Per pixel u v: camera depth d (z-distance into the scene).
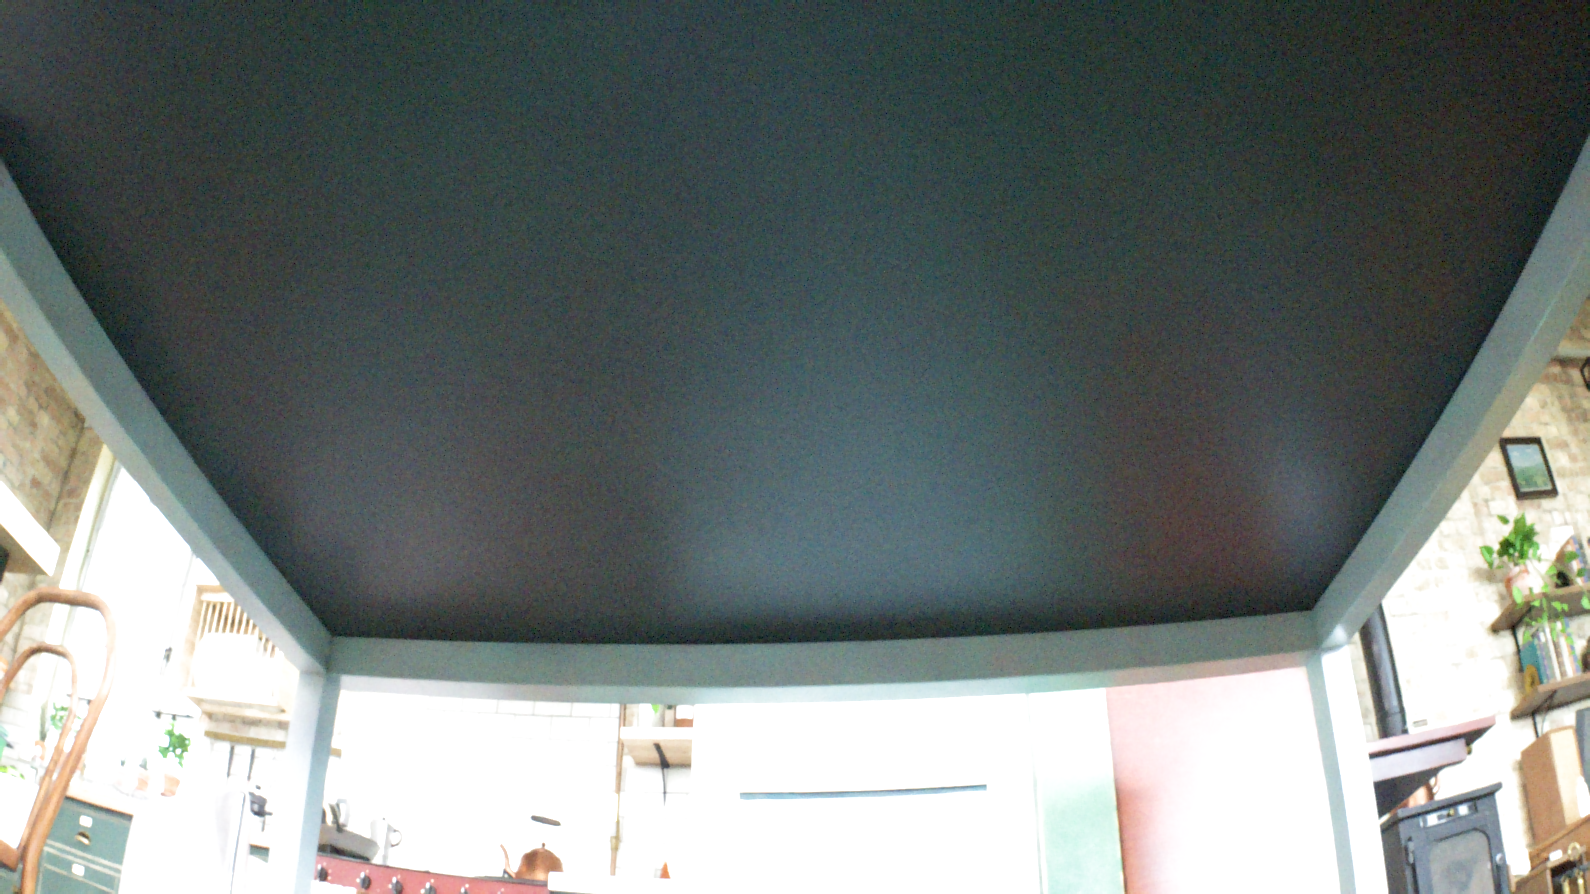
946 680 1.008
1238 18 0.455
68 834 2.515
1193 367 0.685
